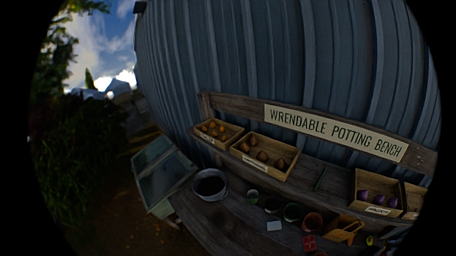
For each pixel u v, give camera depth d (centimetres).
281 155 54.3
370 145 27.2
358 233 29.4
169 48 120.2
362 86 30.3
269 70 57.5
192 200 82.4
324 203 29.5
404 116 16.5
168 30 107.4
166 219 100.2
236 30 59.0
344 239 29.3
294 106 46.8
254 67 61.6
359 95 32.5
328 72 39.1
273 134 72.4
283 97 58.8
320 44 36.3
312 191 35.3
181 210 73.6
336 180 35.7
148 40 162.8
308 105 48.7
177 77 129.7
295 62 47.3
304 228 48.6
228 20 58.8
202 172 96.7
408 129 15.1
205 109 85.2
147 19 142.0
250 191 82.2
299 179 41.5
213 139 65.8
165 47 121.2
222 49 71.7
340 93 38.6
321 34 34.0
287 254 39.4
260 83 64.6
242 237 55.2
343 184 32.8
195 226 62.6
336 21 26.6
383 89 23.2
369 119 30.0
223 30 63.8
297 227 54.3
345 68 33.2
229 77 77.5
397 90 17.5
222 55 73.8
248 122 82.9
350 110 37.3
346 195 28.2
